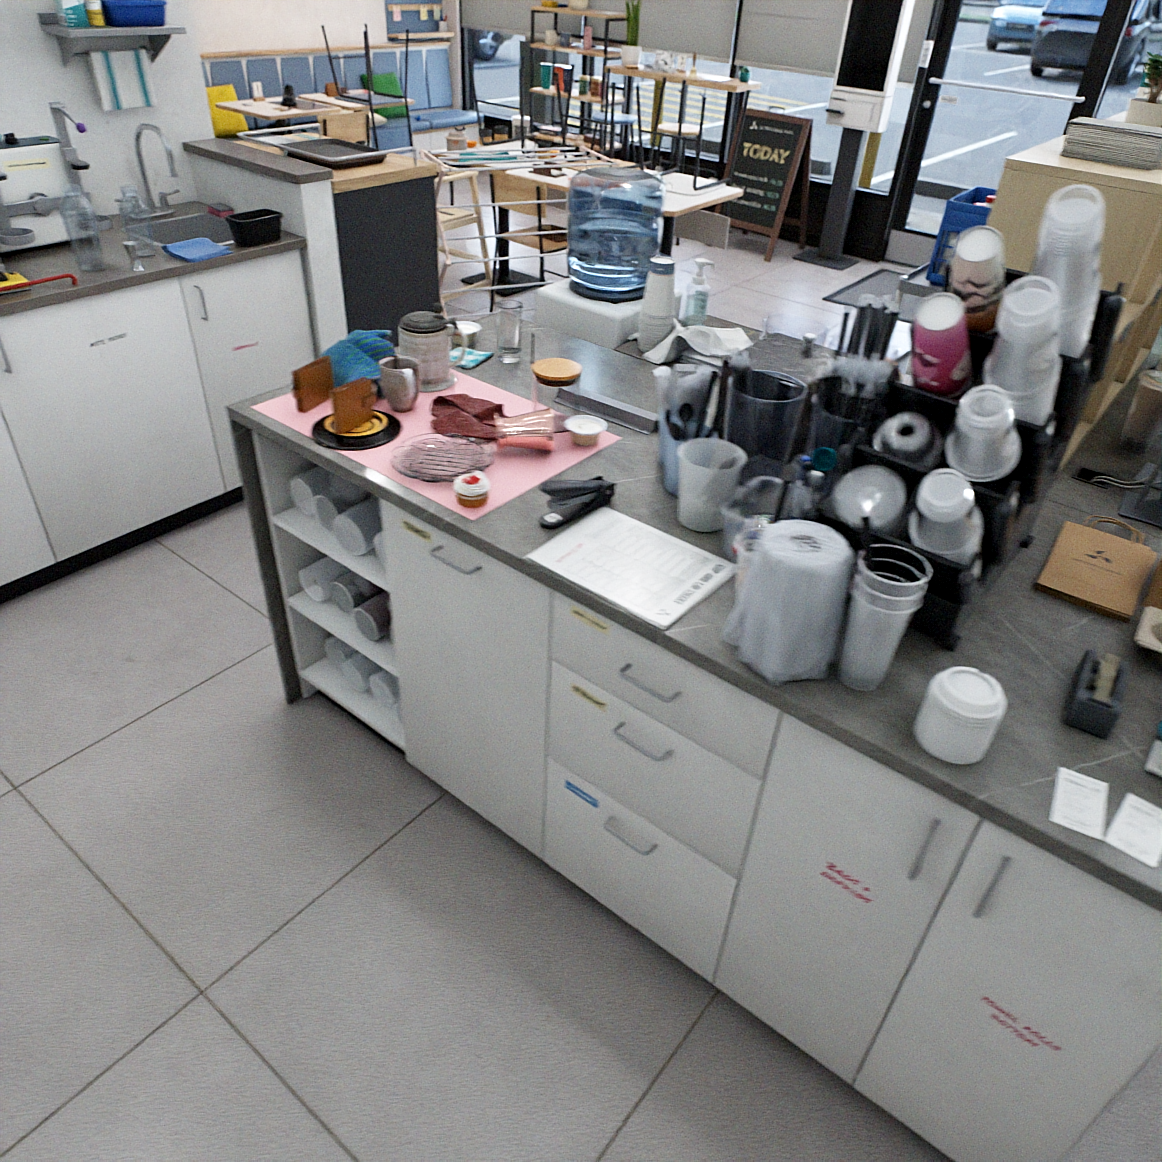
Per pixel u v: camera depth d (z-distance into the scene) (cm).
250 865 204.2
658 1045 175.7
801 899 147.3
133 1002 177.2
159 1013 175.7
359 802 220.5
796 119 589.1
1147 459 195.0
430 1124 161.9
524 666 168.5
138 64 290.7
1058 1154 135.5
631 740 157.5
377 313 336.9
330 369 195.5
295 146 331.7
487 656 175.1
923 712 119.8
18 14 266.3
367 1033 174.6
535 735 176.7
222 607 279.9
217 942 188.5
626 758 160.8
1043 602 149.0
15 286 238.3
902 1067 150.0
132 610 276.4
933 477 118.2
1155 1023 113.9
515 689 173.9
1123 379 225.2
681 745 149.4
